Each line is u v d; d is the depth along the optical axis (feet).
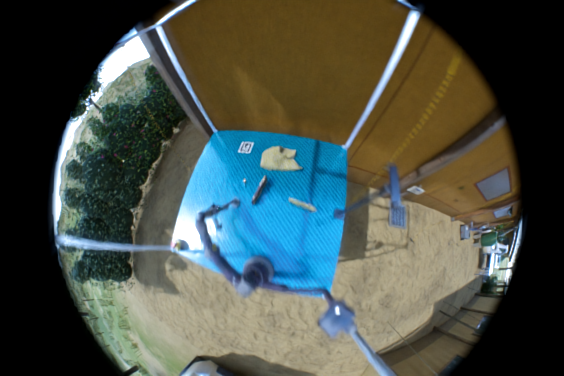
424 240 4.717
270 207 2.450
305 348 3.575
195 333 3.523
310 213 2.421
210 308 4.054
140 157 3.892
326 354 3.402
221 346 3.442
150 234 4.820
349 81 1.598
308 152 2.764
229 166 2.686
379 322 3.742
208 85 1.946
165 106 4.417
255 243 2.282
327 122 2.808
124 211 3.615
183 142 6.337
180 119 6.409
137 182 4.155
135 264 4.223
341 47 0.979
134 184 4.182
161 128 4.969
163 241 4.761
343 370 2.884
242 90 2.198
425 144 2.068
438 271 4.100
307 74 1.676
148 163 4.926
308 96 2.190
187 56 1.015
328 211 2.429
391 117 1.972
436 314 3.112
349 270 4.558
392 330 3.468
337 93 1.948
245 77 1.846
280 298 4.318
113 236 2.722
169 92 4.018
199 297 4.167
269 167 2.581
